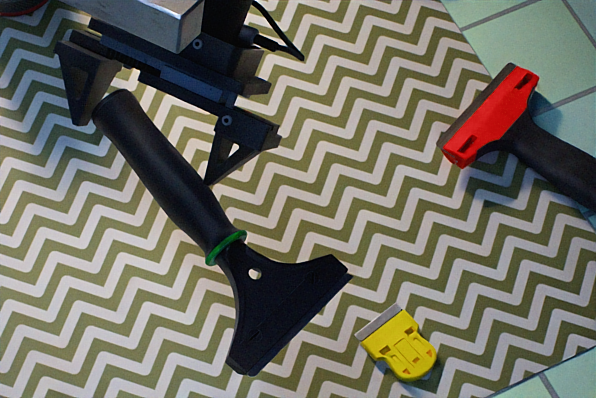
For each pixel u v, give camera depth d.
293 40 1.103
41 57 1.089
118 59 0.922
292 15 1.114
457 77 1.093
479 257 1.026
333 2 1.120
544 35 1.114
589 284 1.019
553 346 0.997
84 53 0.907
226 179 1.048
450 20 1.116
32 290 1.003
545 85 1.094
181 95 0.870
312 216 1.036
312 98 1.081
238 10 0.878
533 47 1.109
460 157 1.039
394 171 1.055
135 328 0.993
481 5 1.125
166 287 1.008
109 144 1.057
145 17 0.771
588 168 1.039
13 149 1.053
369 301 1.008
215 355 0.986
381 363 0.988
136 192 1.040
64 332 0.990
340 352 0.990
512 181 1.055
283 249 1.024
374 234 1.032
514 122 1.056
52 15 1.106
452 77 1.093
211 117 1.070
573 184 1.034
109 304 1.001
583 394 0.983
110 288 1.006
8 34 1.097
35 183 1.041
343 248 1.026
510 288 1.016
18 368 0.977
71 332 0.990
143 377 0.978
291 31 1.107
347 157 1.059
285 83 1.086
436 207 1.043
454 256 1.026
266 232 1.029
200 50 0.867
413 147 1.065
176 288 1.008
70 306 0.999
